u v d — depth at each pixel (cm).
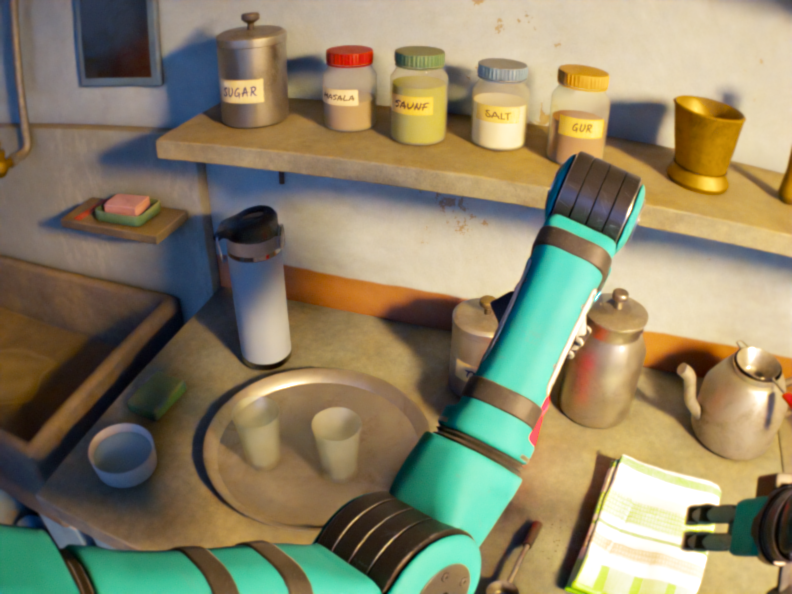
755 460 86.1
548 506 81.6
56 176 120.1
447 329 113.9
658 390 100.5
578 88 72.2
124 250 124.1
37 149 118.2
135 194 115.8
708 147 69.7
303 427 92.9
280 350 102.1
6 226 133.6
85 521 75.7
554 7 81.3
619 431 93.0
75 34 104.8
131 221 107.6
